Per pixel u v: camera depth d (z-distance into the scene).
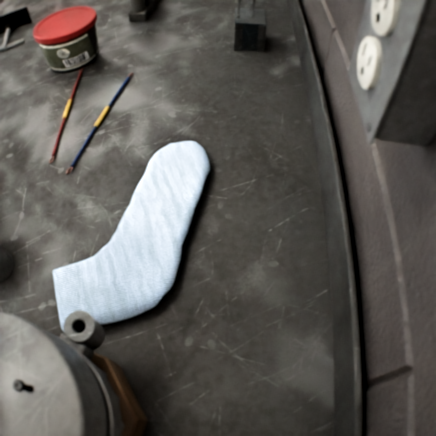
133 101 0.508
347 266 0.314
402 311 0.233
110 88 0.526
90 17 0.511
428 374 0.182
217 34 0.601
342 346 0.305
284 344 0.337
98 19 0.650
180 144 0.442
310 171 0.441
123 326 0.346
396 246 0.257
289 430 0.293
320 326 0.345
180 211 0.393
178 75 0.538
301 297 0.361
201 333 0.343
